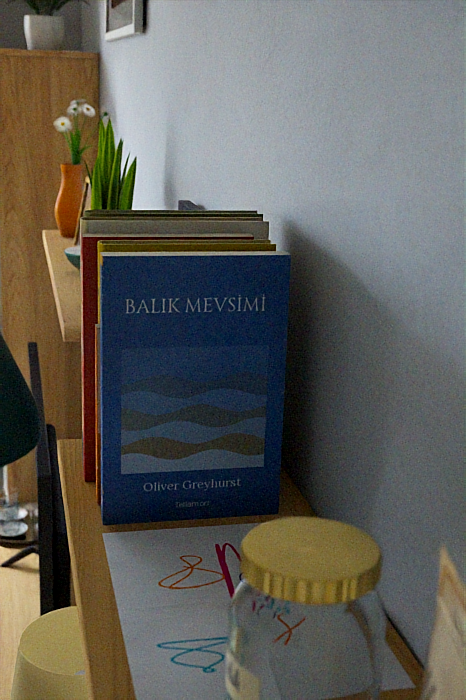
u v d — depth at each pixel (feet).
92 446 3.043
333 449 2.750
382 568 2.402
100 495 2.900
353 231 2.539
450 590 1.371
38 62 9.254
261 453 2.827
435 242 2.048
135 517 2.796
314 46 2.818
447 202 1.986
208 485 2.818
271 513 2.887
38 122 9.400
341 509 2.696
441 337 2.032
